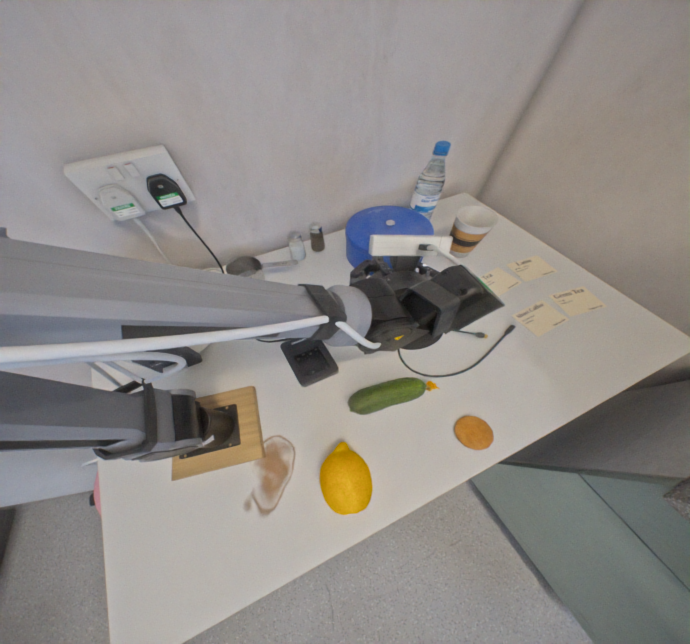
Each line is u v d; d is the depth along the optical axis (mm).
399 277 298
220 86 378
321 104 451
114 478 403
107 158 386
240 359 506
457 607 817
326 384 475
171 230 532
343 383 475
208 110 396
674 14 413
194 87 368
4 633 813
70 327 94
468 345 510
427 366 488
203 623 317
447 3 405
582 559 540
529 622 796
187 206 504
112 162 379
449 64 481
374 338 197
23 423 157
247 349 518
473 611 811
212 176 477
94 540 930
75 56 305
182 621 318
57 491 806
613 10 461
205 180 478
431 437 422
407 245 285
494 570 861
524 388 461
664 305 589
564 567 619
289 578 336
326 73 417
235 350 517
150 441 240
